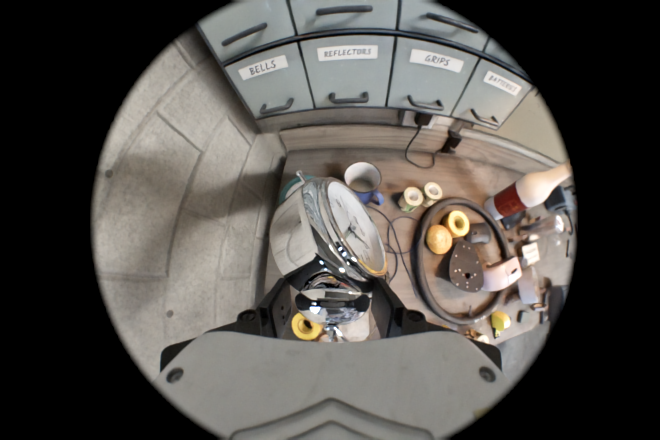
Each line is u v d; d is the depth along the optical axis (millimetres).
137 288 106
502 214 287
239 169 342
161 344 116
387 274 153
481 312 260
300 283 99
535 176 168
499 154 328
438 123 325
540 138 189
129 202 102
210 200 260
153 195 139
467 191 371
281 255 100
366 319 308
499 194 285
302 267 93
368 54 115
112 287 70
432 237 323
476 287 254
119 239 88
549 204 281
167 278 159
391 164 422
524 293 214
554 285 205
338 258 87
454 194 374
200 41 117
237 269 347
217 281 275
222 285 289
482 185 369
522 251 272
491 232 327
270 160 492
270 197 516
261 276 461
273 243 105
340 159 445
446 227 335
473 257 292
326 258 85
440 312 275
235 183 334
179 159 176
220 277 285
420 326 56
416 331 53
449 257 329
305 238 88
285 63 128
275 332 72
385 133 377
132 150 93
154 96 97
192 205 216
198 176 223
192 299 203
